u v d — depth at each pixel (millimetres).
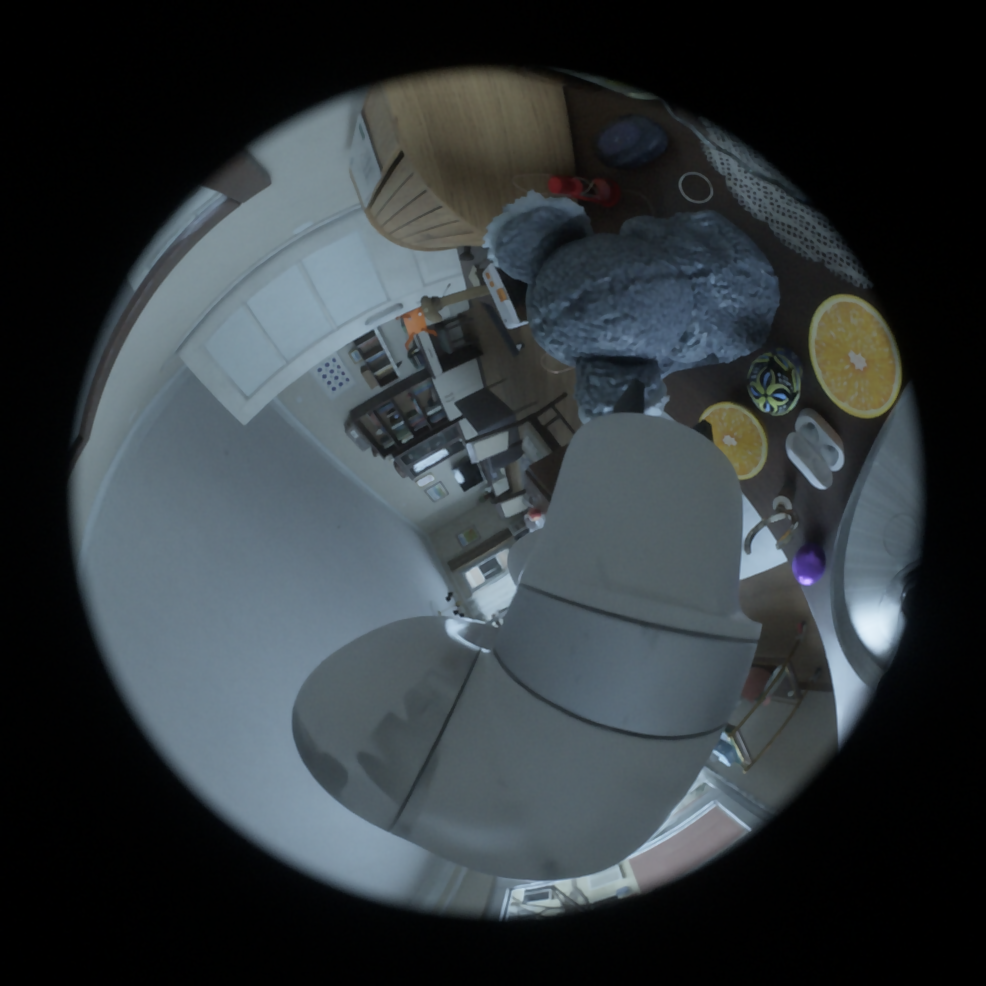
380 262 763
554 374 1875
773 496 150
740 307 73
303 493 2266
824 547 90
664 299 77
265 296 558
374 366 2722
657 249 68
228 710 365
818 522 97
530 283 102
